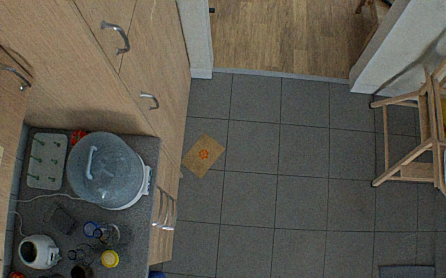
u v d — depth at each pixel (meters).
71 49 0.748
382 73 2.128
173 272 2.119
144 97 1.211
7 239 1.238
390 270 2.093
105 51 0.808
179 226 2.193
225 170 2.283
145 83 1.206
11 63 0.780
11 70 0.736
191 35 1.945
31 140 1.391
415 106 2.165
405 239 2.153
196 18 1.780
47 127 1.395
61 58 0.791
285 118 2.369
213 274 2.117
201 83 2.435
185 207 2.224
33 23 0.636
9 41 0.704
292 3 2.609
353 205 2.219
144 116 1.240
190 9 1.706
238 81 2.437
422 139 1.749
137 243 1.287
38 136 1.387
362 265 2.117
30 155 1.351
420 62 1.918
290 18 2.572
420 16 1.505
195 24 1.836
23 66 0.834
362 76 2.207
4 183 0.793
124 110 1.129
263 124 2.359
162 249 1.715
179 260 2.139
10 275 1.181
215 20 2.567
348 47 2.511
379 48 1.856
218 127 2.355
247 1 2.612
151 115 1.334
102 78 0.897
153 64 1.287
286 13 2.584
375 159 2.295
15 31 0.663
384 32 1.763
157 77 1.371
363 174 2.270
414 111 2.384
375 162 2.290
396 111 2.383
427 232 2.160
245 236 2.177
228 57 2.485
